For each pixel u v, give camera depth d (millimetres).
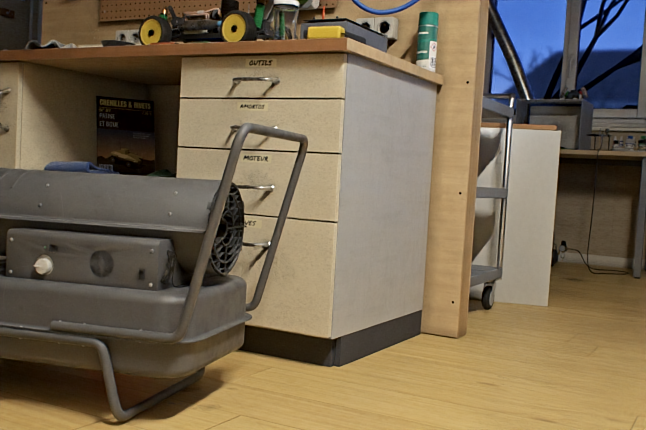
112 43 2416
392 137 2297
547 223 3389
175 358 1521
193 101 2232
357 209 2129
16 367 1922
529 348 2500
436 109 2599
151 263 1543
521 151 3402
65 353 1567
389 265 2349
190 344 1541
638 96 5317
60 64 2610
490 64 5811
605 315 3256
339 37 2009
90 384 1812
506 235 3431
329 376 2009
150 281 1545
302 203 2067
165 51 2237
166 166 3082
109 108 2885
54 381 1820
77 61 2506
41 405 1637
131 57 2339
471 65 2539
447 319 2595
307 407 1731
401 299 2451
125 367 1532
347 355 2149
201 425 1568
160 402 1705
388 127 2266
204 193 1604
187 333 1533
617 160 5295
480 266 3303
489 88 5826
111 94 2946
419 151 2489
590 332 2846
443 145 2590
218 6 2987
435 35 2518
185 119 2247
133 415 1571
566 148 5273
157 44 2342
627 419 1779
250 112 2140
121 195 1642
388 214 2314
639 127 5273
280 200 2099
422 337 2578
